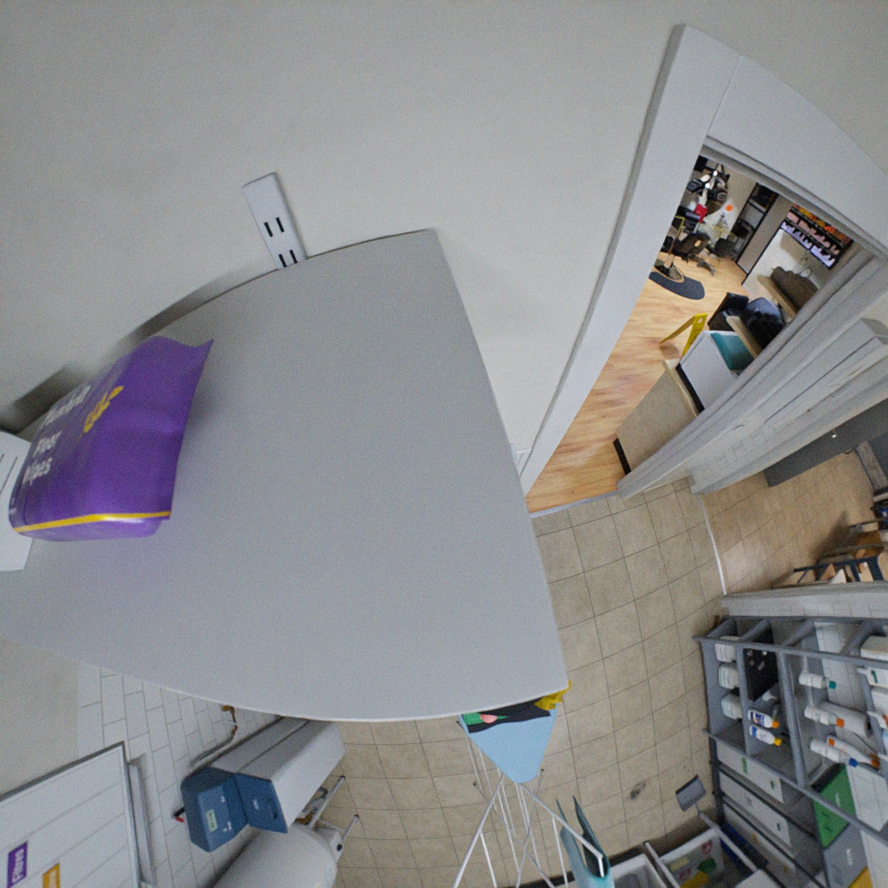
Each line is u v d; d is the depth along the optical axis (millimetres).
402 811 1063
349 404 127
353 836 920
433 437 119
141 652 74
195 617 87
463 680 82
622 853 744
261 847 459
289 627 89
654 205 176
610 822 902
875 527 1492
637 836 798
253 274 194
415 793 1147
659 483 1865
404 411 125
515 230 218
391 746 1335
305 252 190
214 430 126
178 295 174
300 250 181
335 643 88
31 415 162
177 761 519
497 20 59
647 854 701
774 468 1851
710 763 966
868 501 1652
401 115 112
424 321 147
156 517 83
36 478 61
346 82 82
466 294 281
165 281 155
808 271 2033
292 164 123
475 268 253
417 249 181
